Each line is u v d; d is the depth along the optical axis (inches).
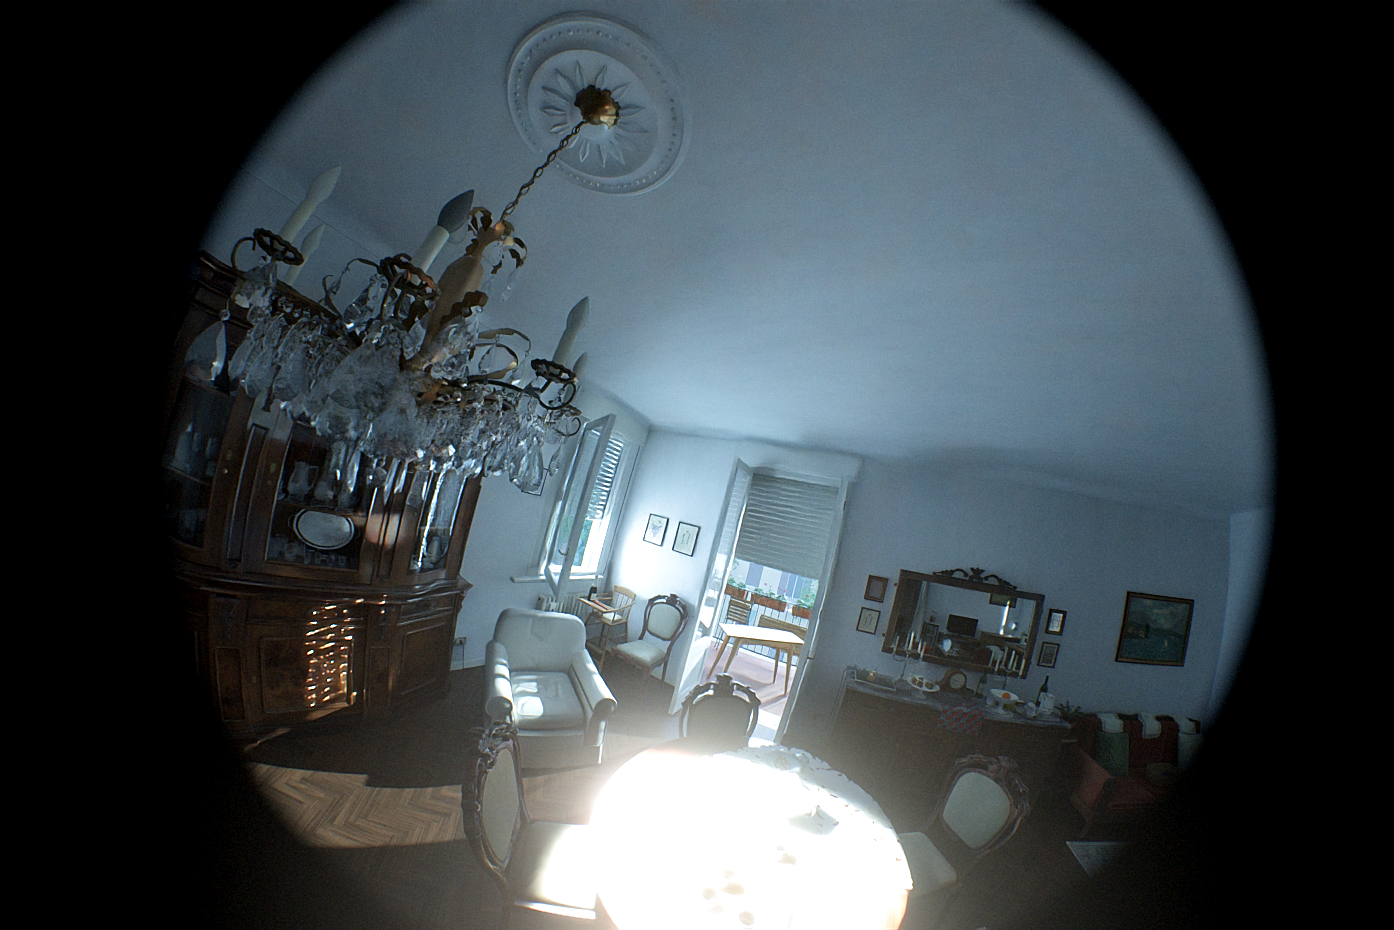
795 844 32.34
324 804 21.72
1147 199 13.81
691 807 38.13
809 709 107.62
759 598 195.16
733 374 94.56
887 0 11.18
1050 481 92.90
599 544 154.11
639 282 62.04
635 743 84.85
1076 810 45.05
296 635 34.93
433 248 10.96
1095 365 39.89
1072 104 11.59
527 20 15.26
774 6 14.23
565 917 20.09
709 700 66.66
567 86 23.38
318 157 25.12
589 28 17.00
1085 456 69.67
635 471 168.96
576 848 31.14
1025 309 38.17
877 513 119.02
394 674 54.79
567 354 19.92
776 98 23.59
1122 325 29.66
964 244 33.33
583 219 46.63
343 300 48.91
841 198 34.05
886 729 80.62
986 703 77.36
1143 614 63.40
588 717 72.05
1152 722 44.94
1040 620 83.36
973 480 107.01
